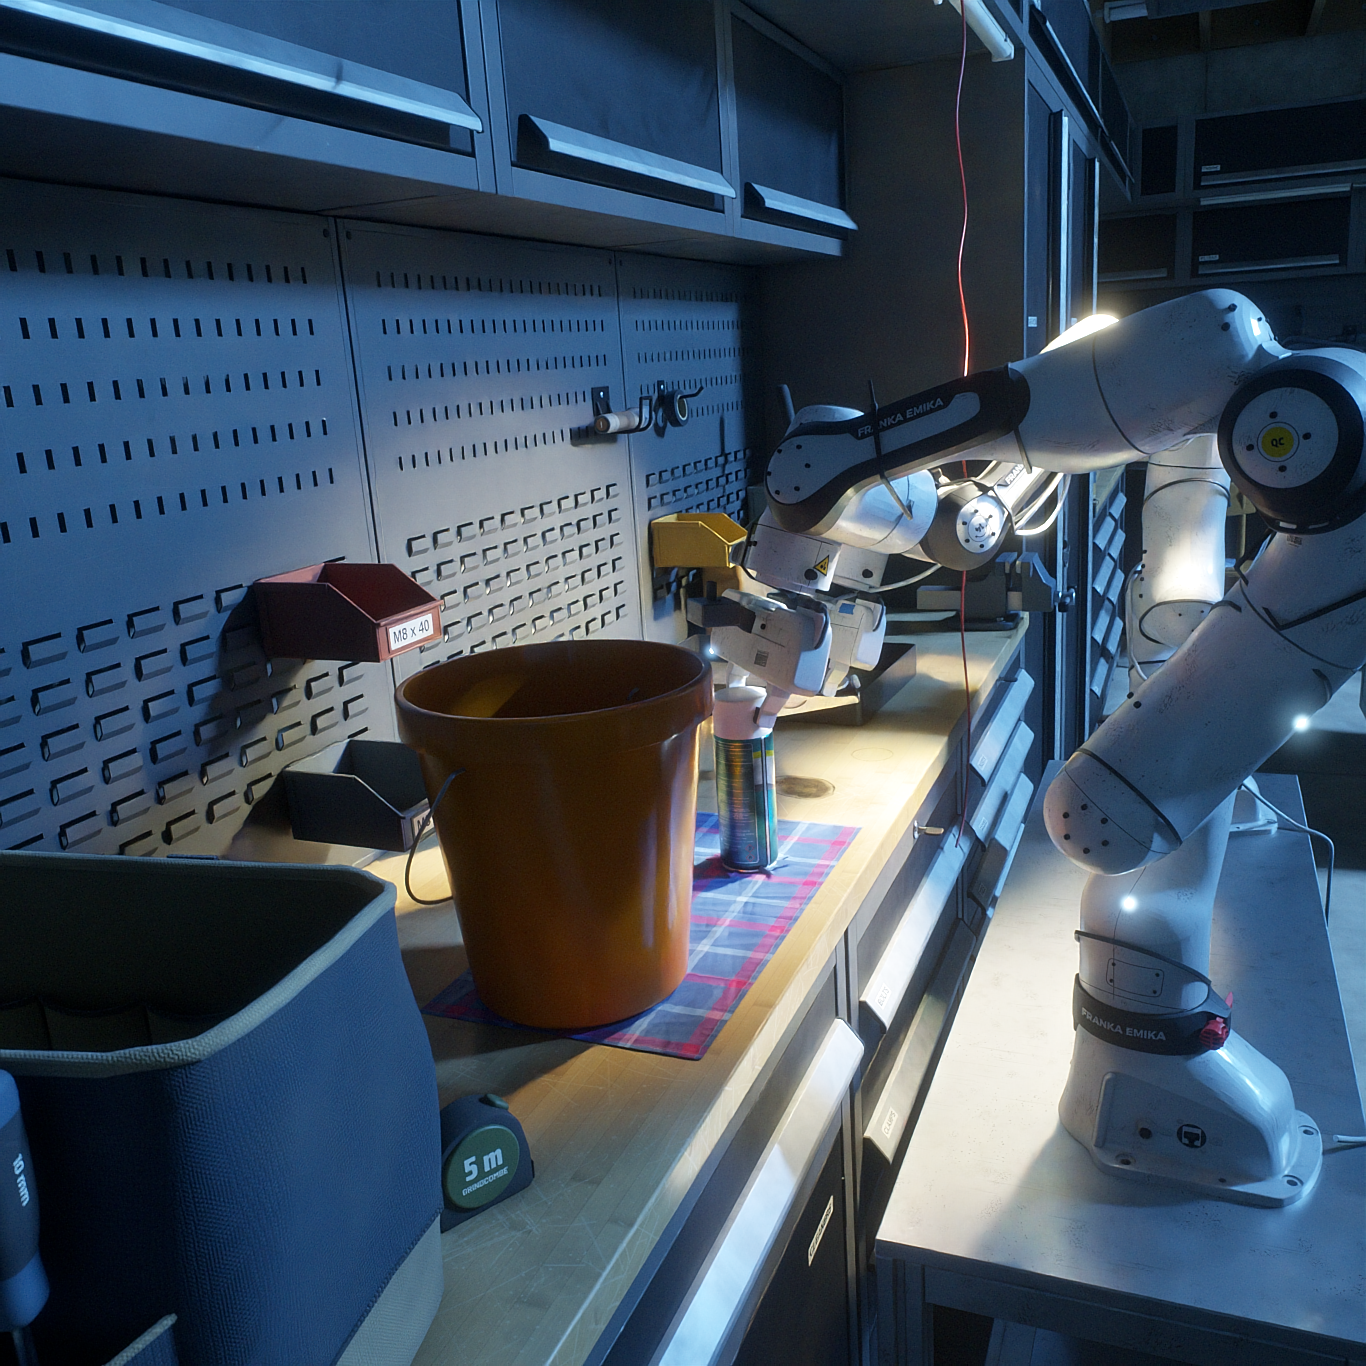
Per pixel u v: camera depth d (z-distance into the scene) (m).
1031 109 2.289
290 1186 0.533
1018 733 2.393
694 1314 0.880
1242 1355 0.923
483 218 1.397
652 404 1.836
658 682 1.109
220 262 1.130
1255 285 5.457
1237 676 0.941
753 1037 0.977
